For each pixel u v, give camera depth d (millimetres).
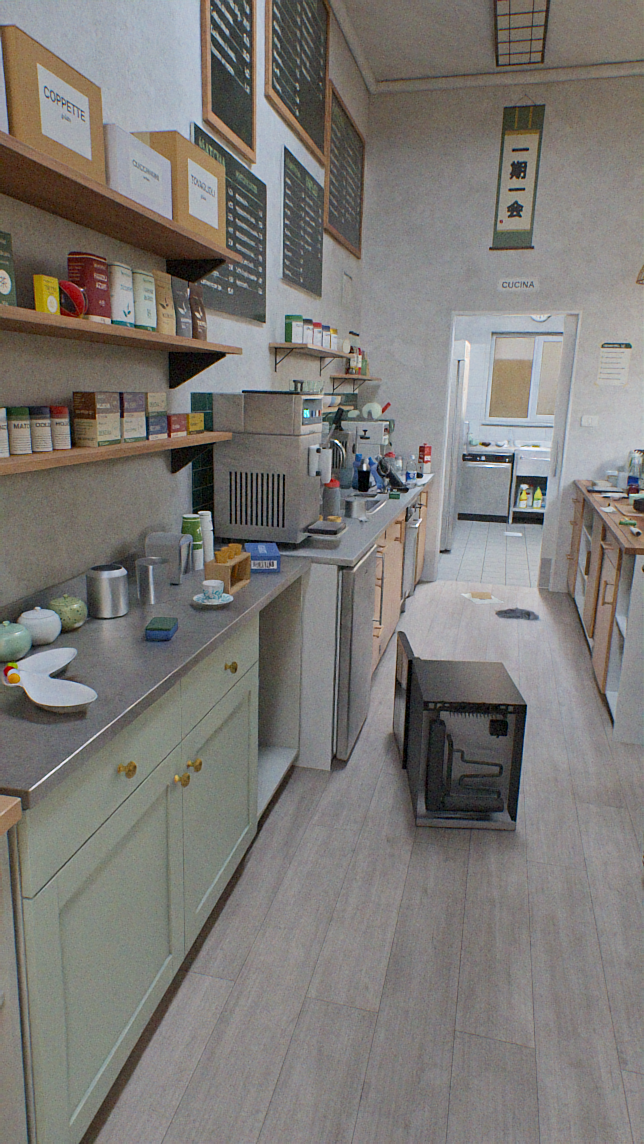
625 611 3600
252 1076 1720
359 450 5196
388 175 5576
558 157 5292
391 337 5831
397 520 4303
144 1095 1671
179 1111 1637
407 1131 1608
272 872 2426
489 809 2700
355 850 2552
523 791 2962
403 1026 1863
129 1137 1581
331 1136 1592
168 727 1703
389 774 3059
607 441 5633
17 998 1253
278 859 2492
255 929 2173
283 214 3725
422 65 5133
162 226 2031
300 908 2264
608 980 2030
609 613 3675
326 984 1983
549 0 4128
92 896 1445
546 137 5282
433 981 2004
